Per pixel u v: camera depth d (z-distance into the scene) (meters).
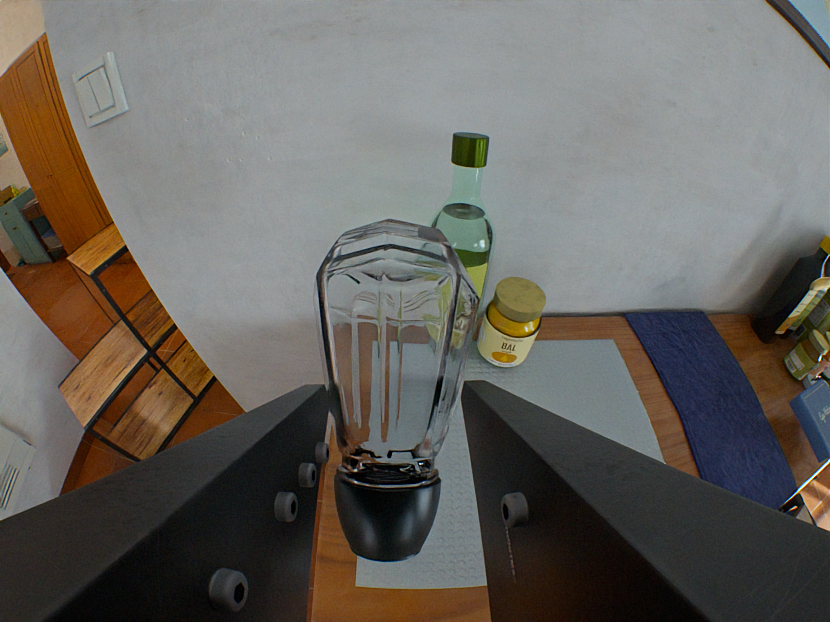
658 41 0.189
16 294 0.647
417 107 0.280
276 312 0.504
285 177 0.335
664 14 0.164
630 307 0.490
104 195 0.321
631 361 0.408
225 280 0.451
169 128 0.273
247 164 0.319
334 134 0.300
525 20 0.206
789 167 0.236
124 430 1.052
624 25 0.188
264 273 0.442
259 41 0.220
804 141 0.193
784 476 0.206
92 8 0.138
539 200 0.353
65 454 0.810
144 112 0.251
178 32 0.195
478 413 0.074
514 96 0.265
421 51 0.238
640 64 0.214
